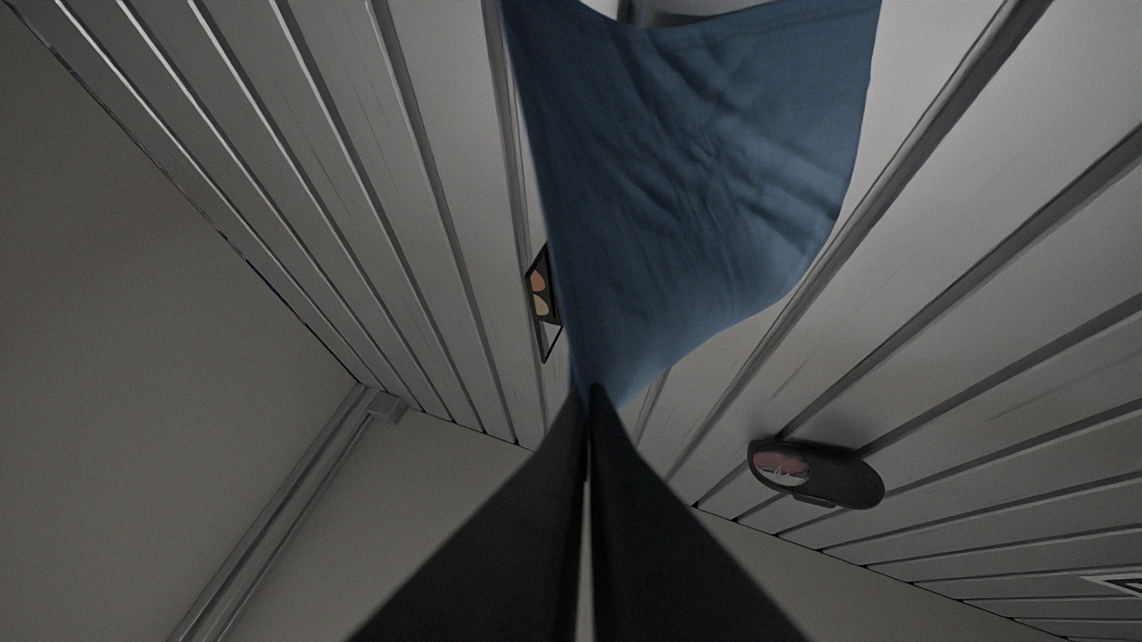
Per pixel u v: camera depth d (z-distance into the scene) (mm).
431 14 161
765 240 149
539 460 60
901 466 302
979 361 203
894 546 425
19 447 290
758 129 143
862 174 154
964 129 133
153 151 309
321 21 179
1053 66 115
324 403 572
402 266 320
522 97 69
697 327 126
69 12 228
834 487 289
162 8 203
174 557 421
